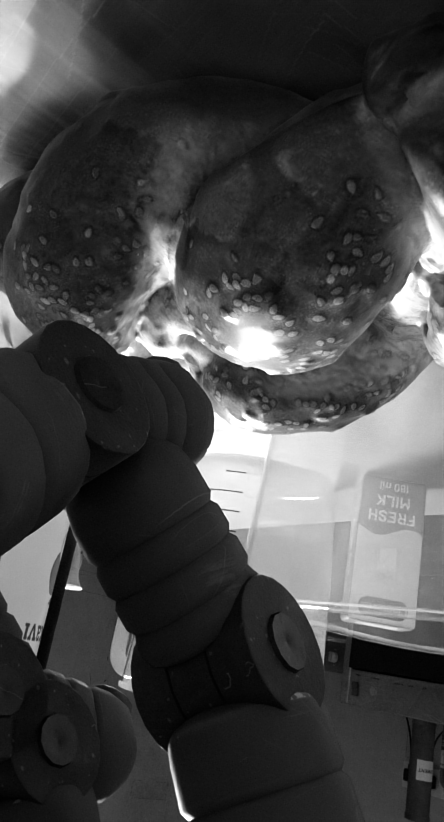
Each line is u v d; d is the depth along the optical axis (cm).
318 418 22.6
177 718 7.6
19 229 19.8
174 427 8.6
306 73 18.9
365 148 15.1
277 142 15.5
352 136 15.0
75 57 19.8
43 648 88.6
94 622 297.0
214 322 18.3
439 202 14.5
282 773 6.9
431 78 13.9
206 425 9.3
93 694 10.5
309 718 7.4
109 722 10.3
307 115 15.4
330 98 16.5
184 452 8.6
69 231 18.8
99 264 19.3
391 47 13.9
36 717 9.3
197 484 8.2
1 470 5.6
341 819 6.9
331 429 23.6
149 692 7.8
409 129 14.3
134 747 10.6
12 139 23.7
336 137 15.0
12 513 5.8
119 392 7.6
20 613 27.4
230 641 7.4
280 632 7.8
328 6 16.9
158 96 18.3
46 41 19.5
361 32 17.4
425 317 20.4
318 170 15.2
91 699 10.3
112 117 18.4
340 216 15.5
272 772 6.9
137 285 20.3
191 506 7.9
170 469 7.9
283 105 18.3
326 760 7.2
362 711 277.5
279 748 7.0
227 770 7.0
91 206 18.6
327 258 15.8
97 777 10.0
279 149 15.4
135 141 18.2
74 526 8.0
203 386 23.2
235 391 22.3
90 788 9.4
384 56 14.0
